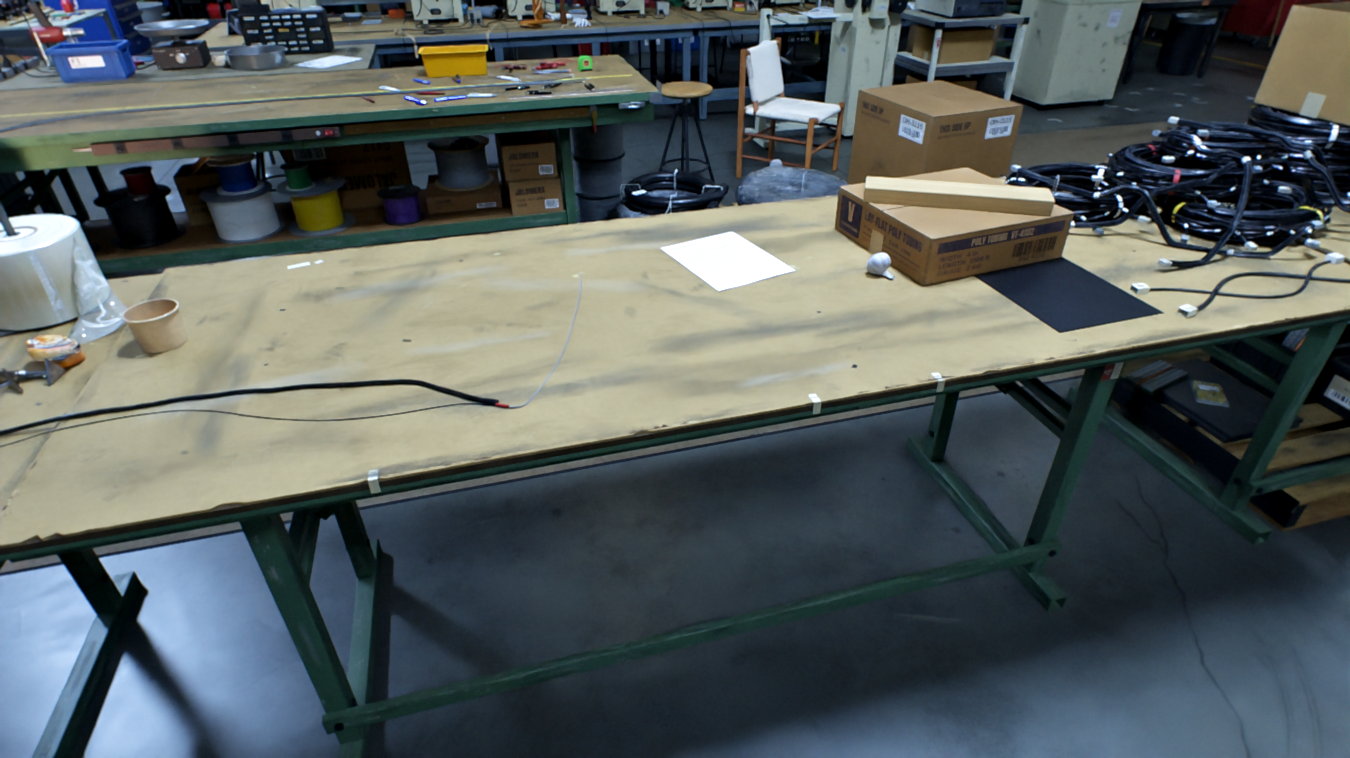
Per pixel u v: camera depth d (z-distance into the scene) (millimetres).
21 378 1418
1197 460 2504
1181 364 2766
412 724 1758
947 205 1786
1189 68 7574
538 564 2171
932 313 1591
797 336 1517
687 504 2378
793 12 6234
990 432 2680
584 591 2086
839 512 2343
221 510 1111
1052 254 1804
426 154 5529
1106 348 1470
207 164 3304
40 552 1067
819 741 1716
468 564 2173
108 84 3555
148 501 1119
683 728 1745
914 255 1702
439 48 3669
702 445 2623
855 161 4395
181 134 2928
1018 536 2251
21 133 2830
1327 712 1768
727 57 8589
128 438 1249
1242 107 6526
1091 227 1928
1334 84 2004
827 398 1333
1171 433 2587
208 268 1808
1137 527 2280
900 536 2255
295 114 3043
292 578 1382
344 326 1564
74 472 1176
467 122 3215
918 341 1497
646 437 1259
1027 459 2552
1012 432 2679
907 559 2178
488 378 1394
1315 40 2028
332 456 1205
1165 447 2602
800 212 2092
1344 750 1690
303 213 3451
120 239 3386
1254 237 1828
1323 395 2579
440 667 1886
